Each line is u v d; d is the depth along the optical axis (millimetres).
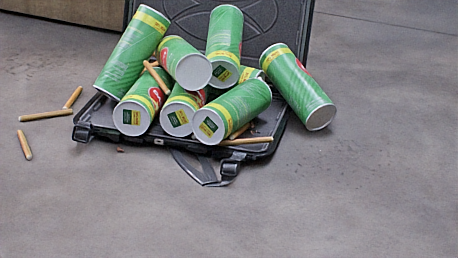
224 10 1764
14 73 1862
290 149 1629
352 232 1400
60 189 1472
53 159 1557
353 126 1722
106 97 1750
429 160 1617
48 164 1541
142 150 1600
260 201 1467
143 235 1366
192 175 1522
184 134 1598
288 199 1477
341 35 2141
